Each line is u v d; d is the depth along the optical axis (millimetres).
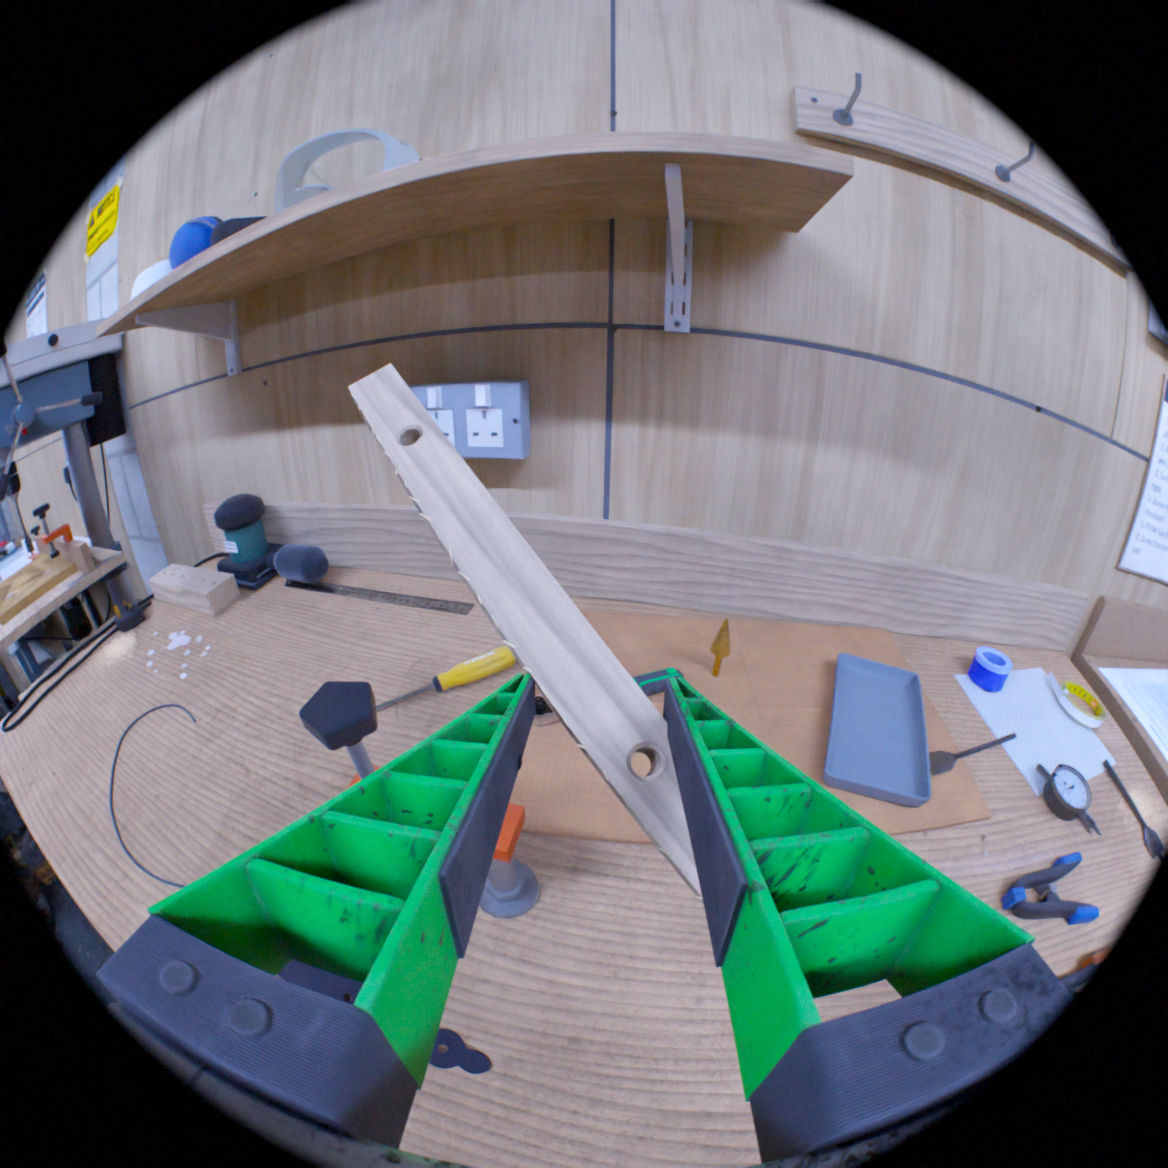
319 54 267
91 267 463
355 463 591
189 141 330
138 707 363
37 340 336
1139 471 318
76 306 517
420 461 158
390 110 330
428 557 618
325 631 517
